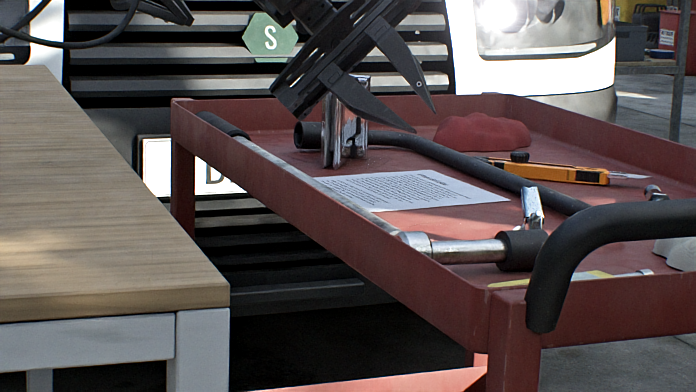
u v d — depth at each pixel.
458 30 2.688
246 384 3.102
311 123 1.417
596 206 0.751
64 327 0.763
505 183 1.252
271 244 2.654
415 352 3.368
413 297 0.876
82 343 0.768
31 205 0.964
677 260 1.005
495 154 1.450
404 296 0.890
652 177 1.352
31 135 1.241
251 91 2.516
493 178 1.274
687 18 6.211
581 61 2.850
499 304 0.779
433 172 1.335
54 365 0.766
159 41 2.502
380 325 3.574
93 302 0.763
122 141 2.430
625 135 1.402
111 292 0.765
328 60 1.116
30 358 0.760
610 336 0.831
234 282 2.589
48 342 0.761
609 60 2.953
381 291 2.734
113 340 0.774
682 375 3.273
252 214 2.622
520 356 0.778
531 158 1.435
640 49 6.211
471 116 1.516
